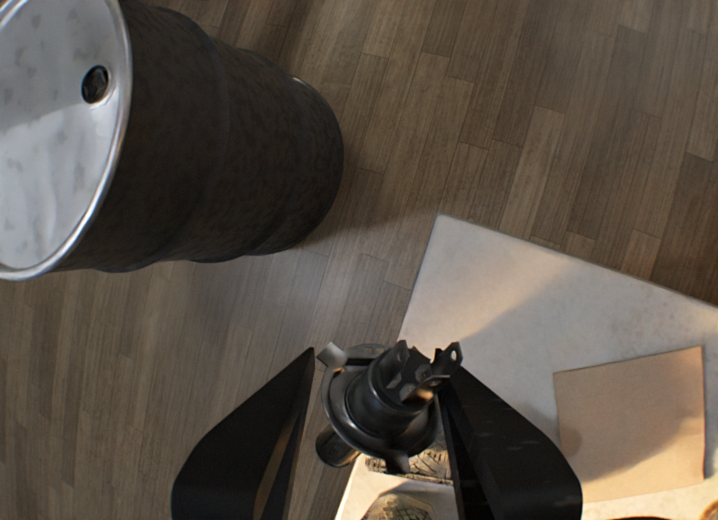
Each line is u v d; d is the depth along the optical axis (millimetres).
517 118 1167
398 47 1240
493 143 1188
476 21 1177
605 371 421
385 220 1278
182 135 732
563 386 434
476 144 1201
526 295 445
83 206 658
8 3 689
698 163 1042
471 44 1186
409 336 479
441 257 466
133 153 650
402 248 1270
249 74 935
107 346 1581
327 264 1330
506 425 139
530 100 1155
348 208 1305
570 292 433
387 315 1291
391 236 1276
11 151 708
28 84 691
